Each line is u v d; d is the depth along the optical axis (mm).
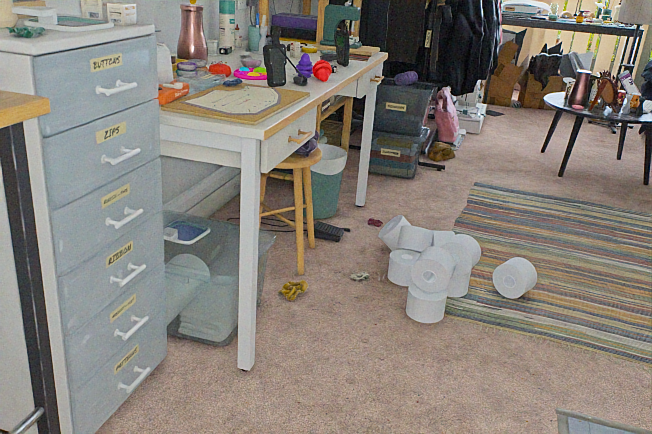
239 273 1738
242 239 1693
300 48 2796
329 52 2704
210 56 2443
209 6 2562
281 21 3059
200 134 1624
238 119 1580
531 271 2347
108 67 1333
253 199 1639
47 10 1242
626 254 2815
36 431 1511
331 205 2943
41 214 1259
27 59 1136
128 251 1538
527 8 5135
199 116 1613
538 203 3333
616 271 2650
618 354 2081
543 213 3202
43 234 1277
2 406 1514
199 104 1670
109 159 1364
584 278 2569
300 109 1777
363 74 2461
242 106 1684
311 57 2592
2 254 1331
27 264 1153
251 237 1683
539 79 5350
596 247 2862
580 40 5773
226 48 2500
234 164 1645
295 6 3528
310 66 2169
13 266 1334
